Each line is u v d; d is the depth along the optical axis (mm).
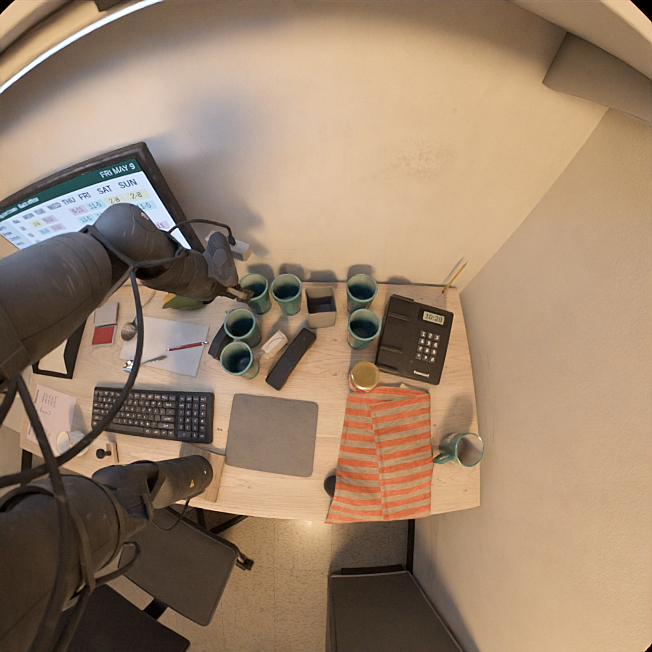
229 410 639
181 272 303
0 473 843
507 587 376
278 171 427
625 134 178
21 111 186
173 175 411
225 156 388
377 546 1087
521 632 269
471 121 300
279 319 729
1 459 879
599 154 240
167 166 390
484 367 671
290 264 716
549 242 408
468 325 770
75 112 237
